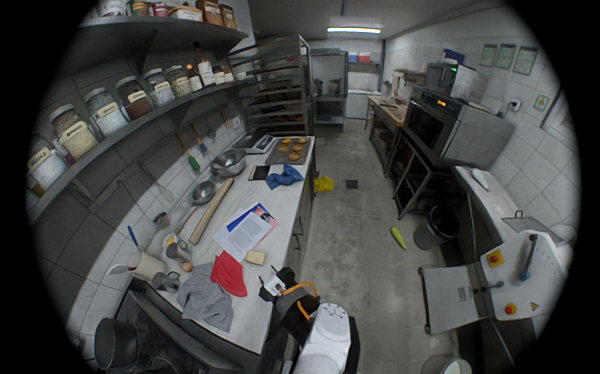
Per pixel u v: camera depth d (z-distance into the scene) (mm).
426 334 610
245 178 852
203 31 359
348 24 1738
